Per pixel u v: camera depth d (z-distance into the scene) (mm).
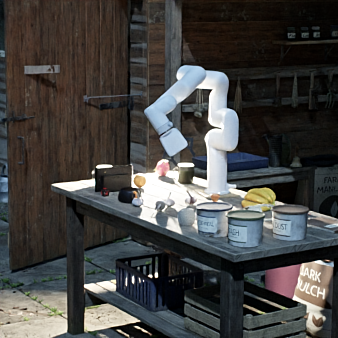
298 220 4068
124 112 7016
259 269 4088
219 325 4385
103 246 7012
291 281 5837
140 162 6992
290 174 6939
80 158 6706
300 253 4194
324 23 7581
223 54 7125
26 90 6234
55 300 5811
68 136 6587
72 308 5206
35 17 6224
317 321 5140
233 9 7111
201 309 4648
